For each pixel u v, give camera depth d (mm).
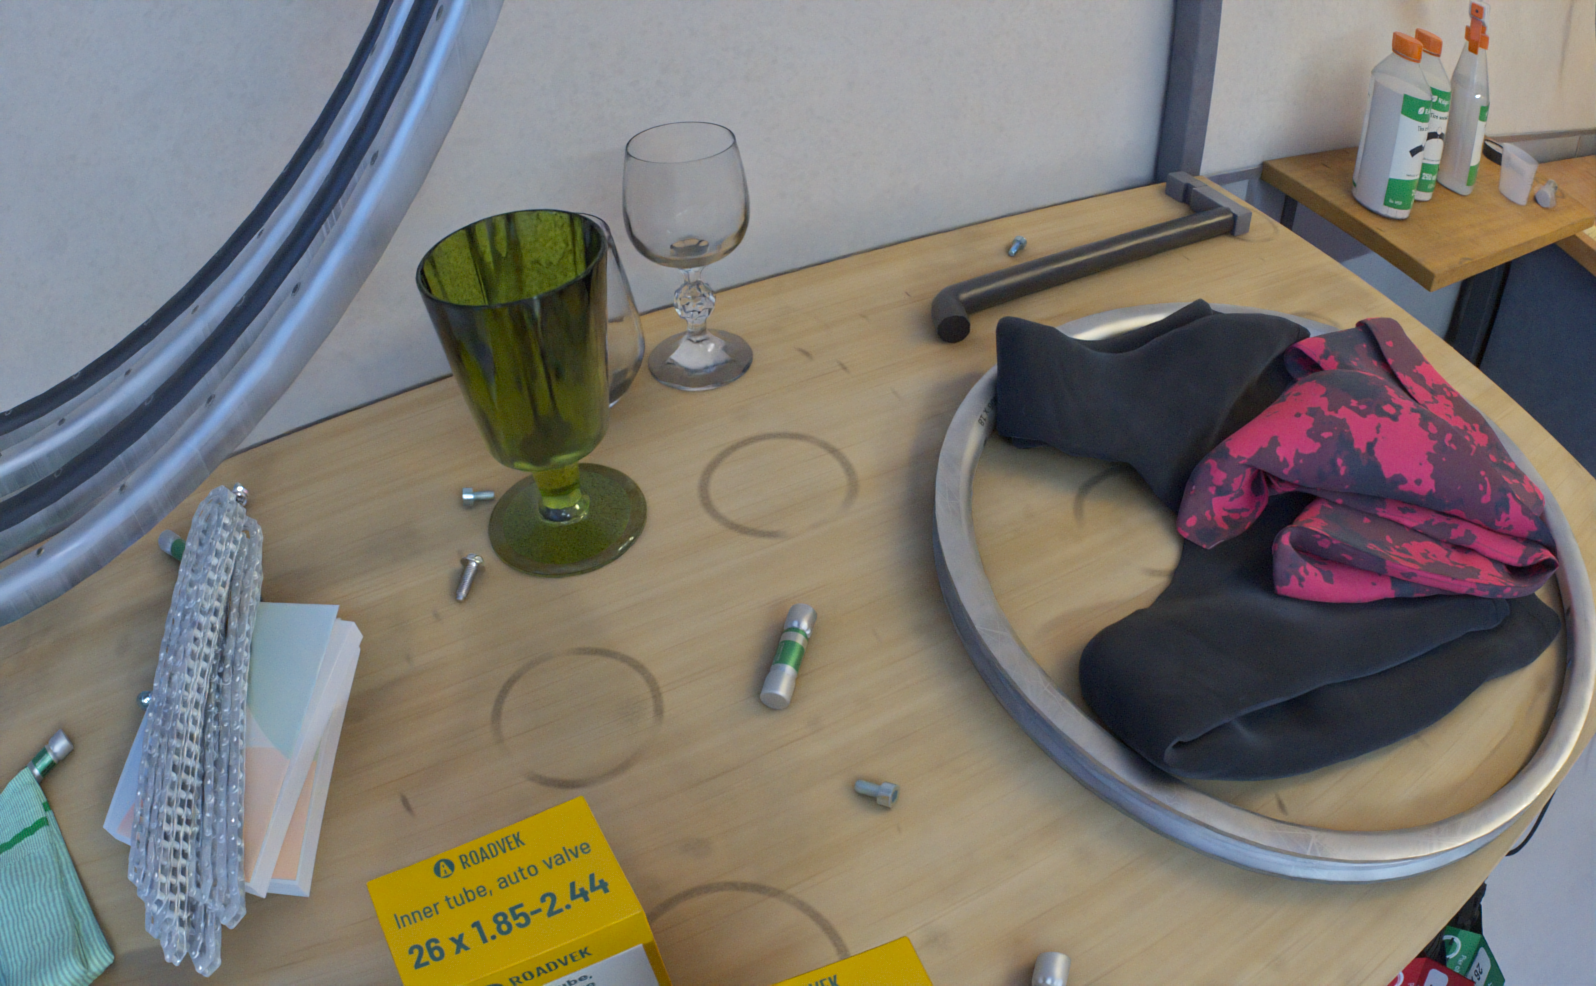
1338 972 335
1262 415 525
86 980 317
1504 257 850
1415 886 358
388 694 458
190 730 371
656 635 483
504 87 573
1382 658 424
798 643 463
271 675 416
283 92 501
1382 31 897
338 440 599
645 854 398
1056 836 398
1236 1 784
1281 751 398
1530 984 1112
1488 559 459
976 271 718
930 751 432
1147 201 808
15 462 404
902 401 609
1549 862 1276
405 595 504
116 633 482
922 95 717
